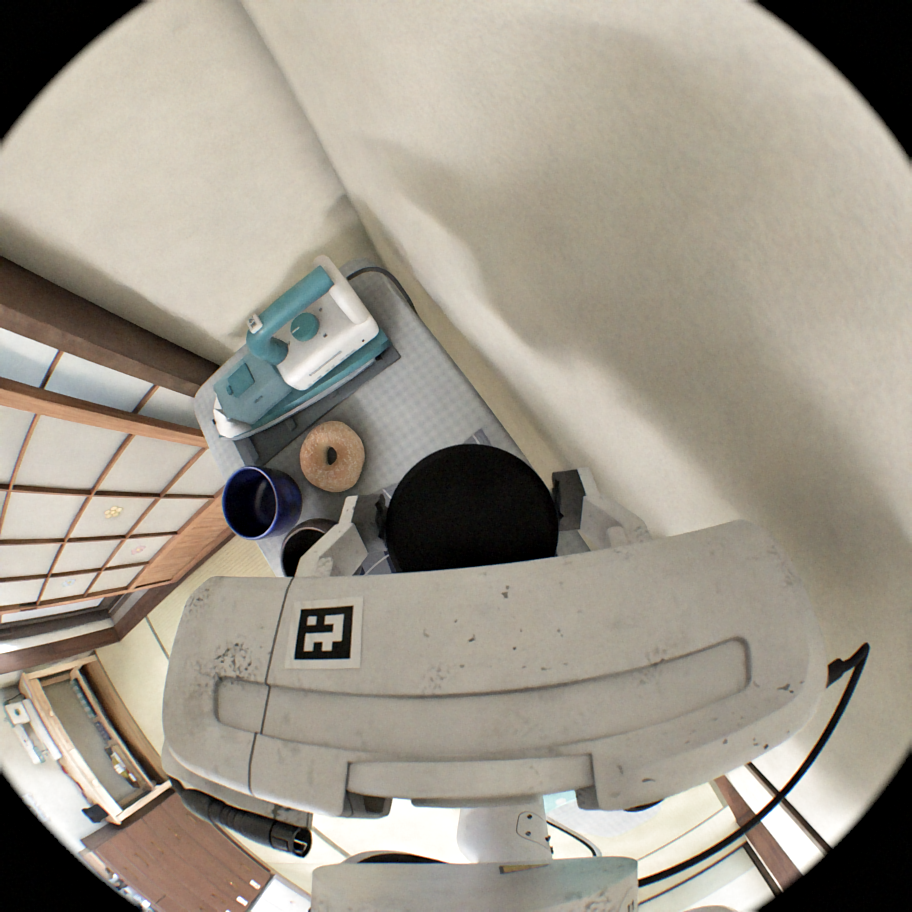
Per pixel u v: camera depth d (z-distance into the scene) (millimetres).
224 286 515
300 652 91
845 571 79
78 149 135
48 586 594
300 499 461
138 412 546
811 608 62
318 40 133
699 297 99
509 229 186
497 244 215
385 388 482
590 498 130
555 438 427
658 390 164
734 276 79
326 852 1144
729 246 73
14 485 331
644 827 999
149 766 1304
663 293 116
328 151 382
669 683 69
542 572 101
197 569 1345
